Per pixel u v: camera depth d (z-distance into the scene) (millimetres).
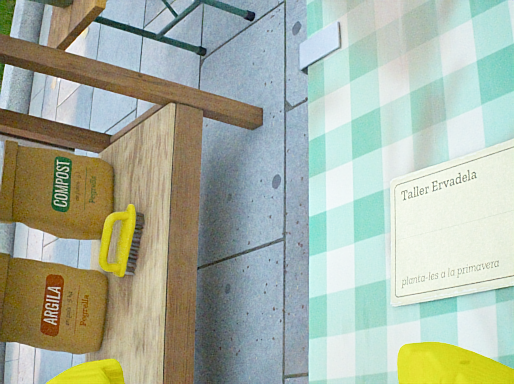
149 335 1652
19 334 1746
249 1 2076
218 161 2047
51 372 2782
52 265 1808
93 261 1979
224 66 2119
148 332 1659
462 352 93
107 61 2876
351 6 478
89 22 1801
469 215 366
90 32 3112
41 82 3550
